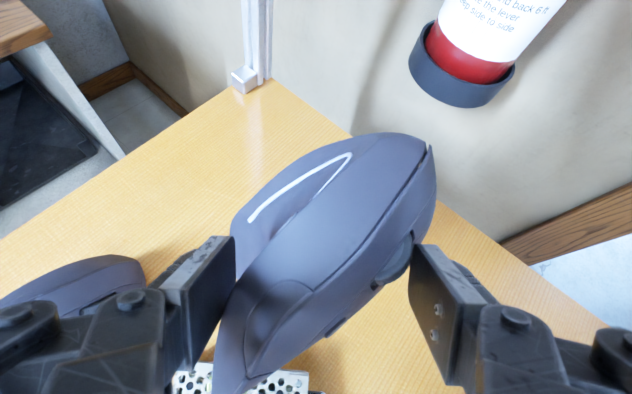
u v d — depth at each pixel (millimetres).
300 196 117
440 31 294
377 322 235
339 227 82
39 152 773
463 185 517
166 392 65
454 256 269
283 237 85
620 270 1265
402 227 88
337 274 78
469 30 268
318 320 84
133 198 250
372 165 88
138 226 240
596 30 289
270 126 303
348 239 80
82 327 63
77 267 178
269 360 83
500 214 504
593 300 1185
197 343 77
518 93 369
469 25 266
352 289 84
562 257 1251
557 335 251
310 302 78
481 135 437
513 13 243
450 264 87
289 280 81
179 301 71
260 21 263
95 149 786
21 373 54
